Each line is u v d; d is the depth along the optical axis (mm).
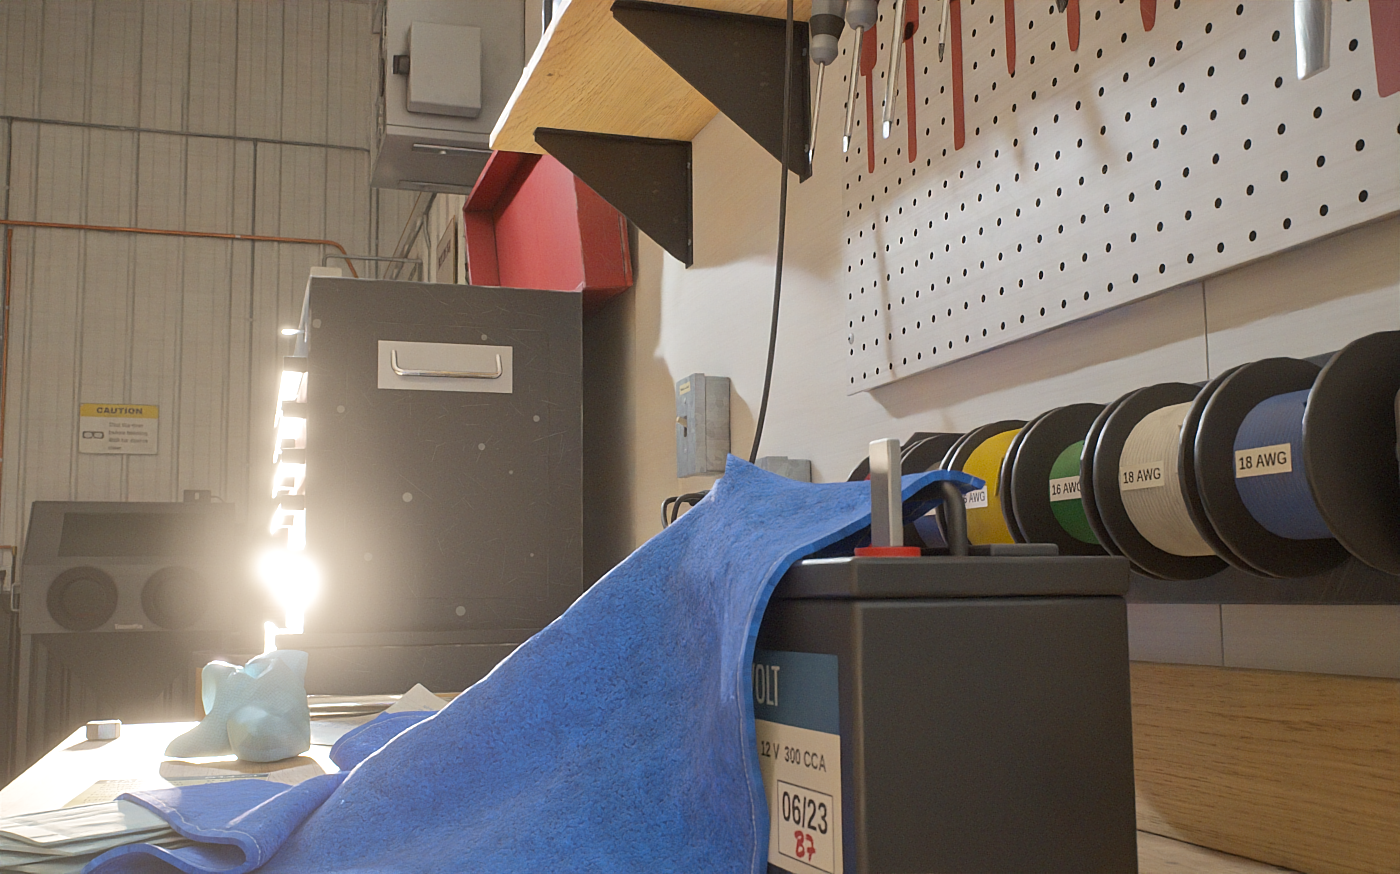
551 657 688
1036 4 935
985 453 823
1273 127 714
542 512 1864
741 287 1545
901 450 999
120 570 6049
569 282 2250
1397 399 539
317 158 7163
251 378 6942
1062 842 535
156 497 6741
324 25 7232
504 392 1865
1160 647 823
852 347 1208
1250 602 746
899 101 1131
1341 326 692
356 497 1790
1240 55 739
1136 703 812
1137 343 852
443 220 4833
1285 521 602
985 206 994
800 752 552
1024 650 538
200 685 3416
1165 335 826
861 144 1200
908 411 1146
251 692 1203
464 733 693
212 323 6910
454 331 1853
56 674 6523
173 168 6935
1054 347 940
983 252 995
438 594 1809
